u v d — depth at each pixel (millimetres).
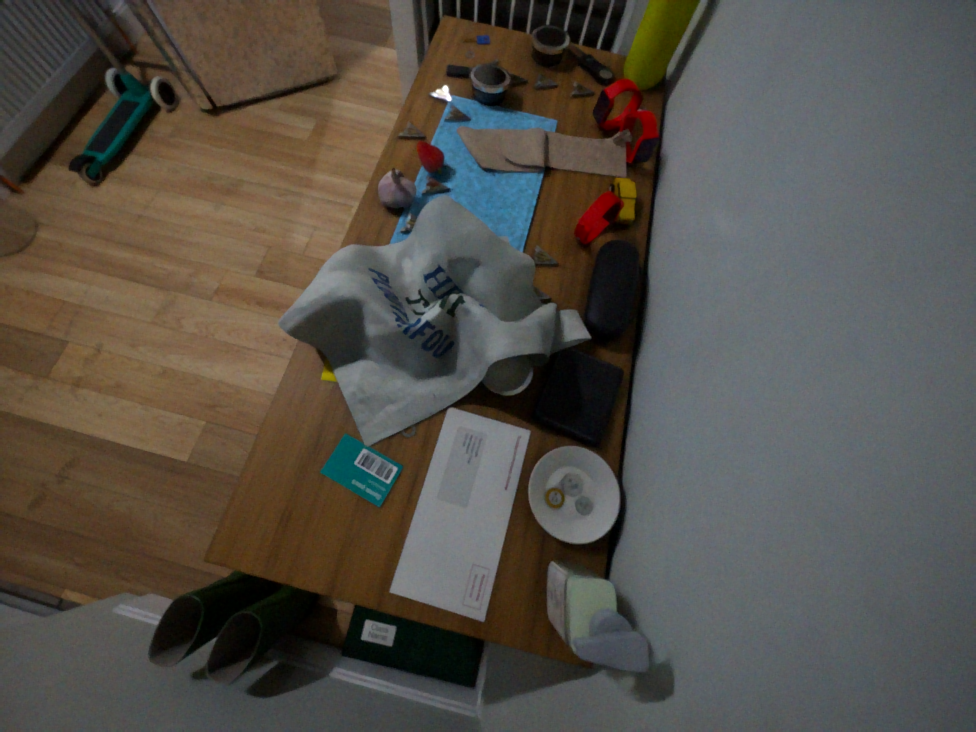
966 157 174
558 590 362
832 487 200
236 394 1265
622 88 570
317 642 1054
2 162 1426
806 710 184
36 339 1290
